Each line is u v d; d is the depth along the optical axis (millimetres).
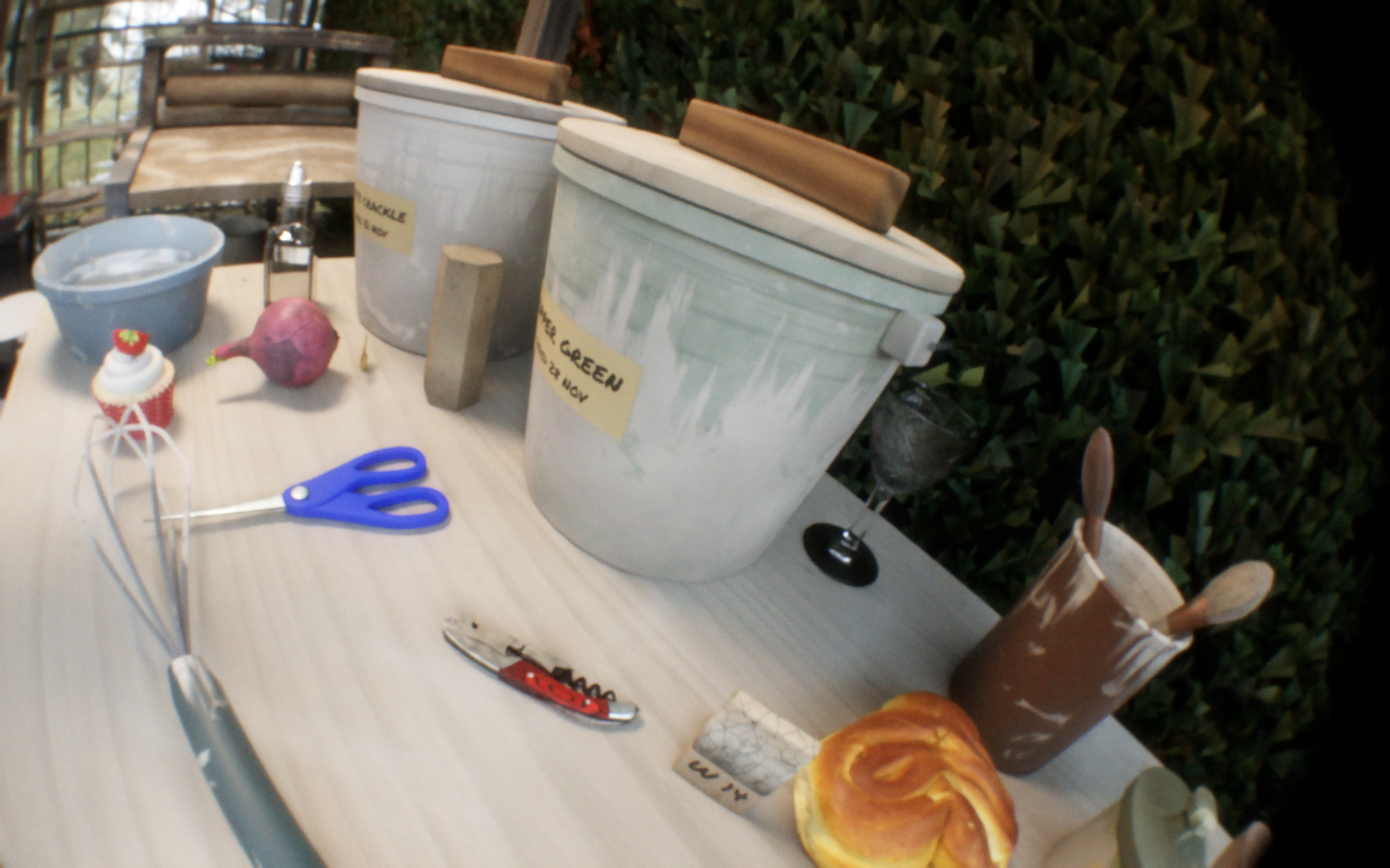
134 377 297
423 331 505
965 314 567
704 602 364
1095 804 255
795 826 239
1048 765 288
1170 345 398
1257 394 330
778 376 268
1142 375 448
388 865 178
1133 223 397
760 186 260
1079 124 419
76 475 231
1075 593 253
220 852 150
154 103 841
